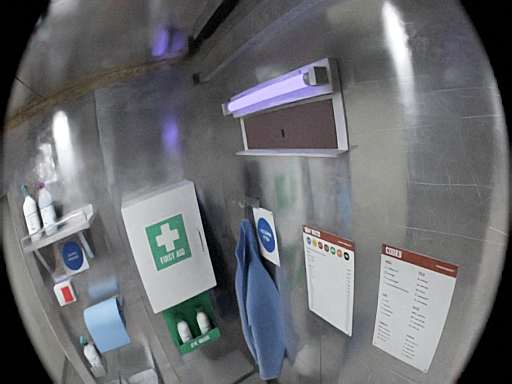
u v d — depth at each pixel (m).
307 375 0.951
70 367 1.866
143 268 0.958
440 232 0.346
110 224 0.981
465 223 0.291
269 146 0.794
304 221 0.737
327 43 0.488
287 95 0.613
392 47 0.352
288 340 1.036
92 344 0.908
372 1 0.349
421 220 0.385
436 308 0.360
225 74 0.958
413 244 0.411
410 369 0.430
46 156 0.762
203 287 1.126
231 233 1.333
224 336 1.377
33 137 0.705
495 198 0.224
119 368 1.005
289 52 0.606
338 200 0.591
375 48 0.386
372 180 0.483
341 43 0.455
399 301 0.458
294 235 0.802
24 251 0.601
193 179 1.199
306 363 0.932
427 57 0.294
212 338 1.231
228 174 1.171
